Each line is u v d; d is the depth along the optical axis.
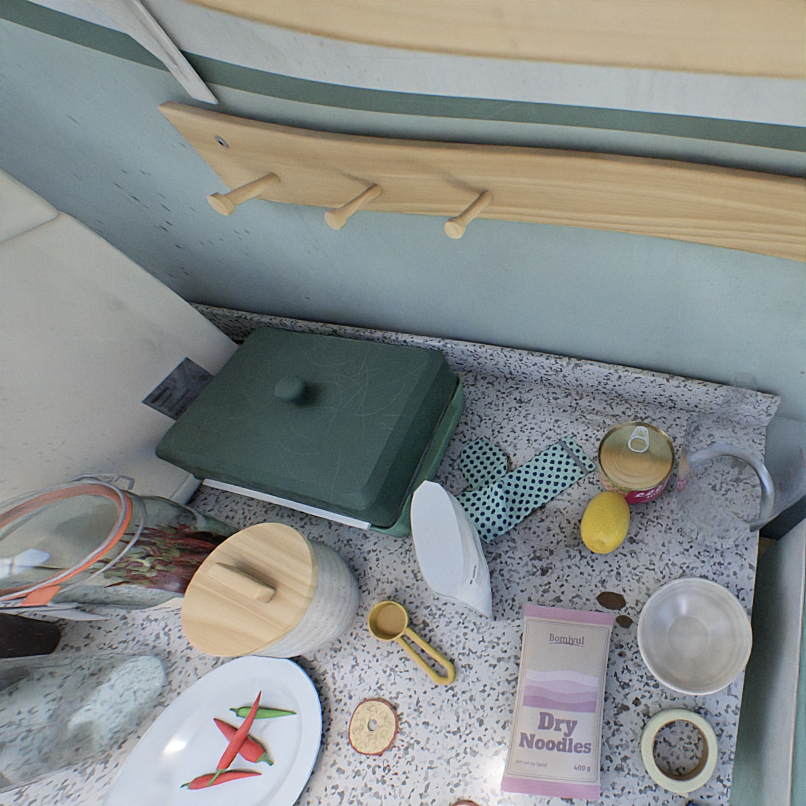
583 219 0.337
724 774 0.369
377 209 0.367
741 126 0.266
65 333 0.380
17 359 0.362
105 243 0.392
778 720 0.406
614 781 0.369
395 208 0.362
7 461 0.368
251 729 0.386
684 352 0.480
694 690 0.365
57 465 0.390
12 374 0.362
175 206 0.448
